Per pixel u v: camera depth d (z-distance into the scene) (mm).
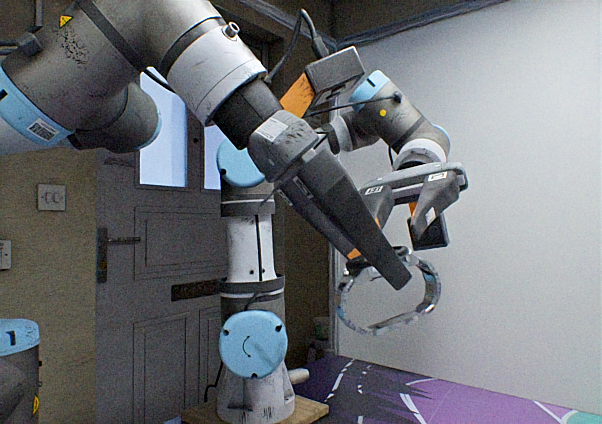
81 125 344
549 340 792
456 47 905
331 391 848
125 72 317
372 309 1019
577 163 769
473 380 875
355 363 1013
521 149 826
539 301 803
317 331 2313
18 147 413
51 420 1461
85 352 1550
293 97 332
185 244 2020
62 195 1488
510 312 834
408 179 498
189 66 304
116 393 1768
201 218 2094
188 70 305
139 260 1844
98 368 1713
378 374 942
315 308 2562
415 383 892
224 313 595
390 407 777
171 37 301
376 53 1022
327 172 284
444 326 913
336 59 330
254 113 314
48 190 1454
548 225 796
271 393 692
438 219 531
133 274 1828
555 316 787
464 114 893
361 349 1036
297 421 692
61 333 1489
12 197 1381
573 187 772
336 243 375
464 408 773
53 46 293
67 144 410
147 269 1877
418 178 494
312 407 744
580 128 767
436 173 485
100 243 1713
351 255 376
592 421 723
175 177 2003
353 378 917
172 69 309
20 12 1402
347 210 296
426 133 603
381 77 606
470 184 883
